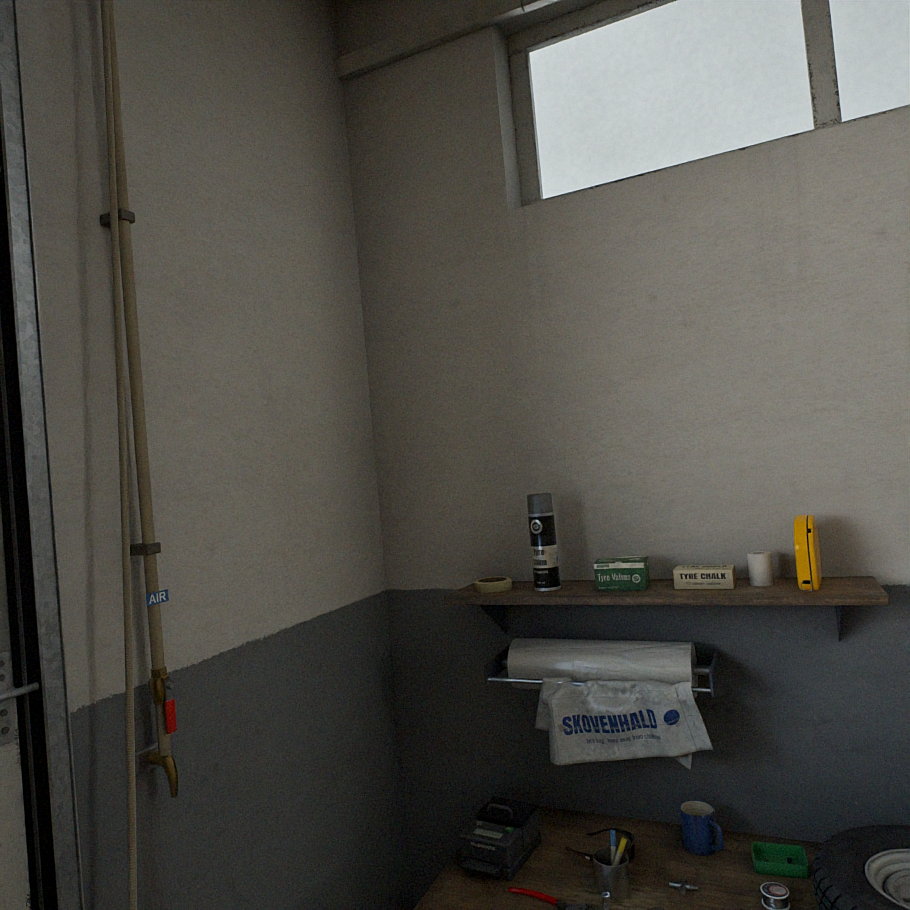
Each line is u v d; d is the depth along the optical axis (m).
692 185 1.704
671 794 1.746
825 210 1.583
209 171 1.563
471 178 1.954
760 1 1.776
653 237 1.745
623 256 1.778
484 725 1.961
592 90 1.962
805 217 1.601
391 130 2.061
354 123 2.116
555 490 1.863
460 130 1.966
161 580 1.336
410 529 2.053
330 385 1.922
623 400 1.783
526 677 1.741
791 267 1.614
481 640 1.961
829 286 1.582
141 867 1.238
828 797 1.597
